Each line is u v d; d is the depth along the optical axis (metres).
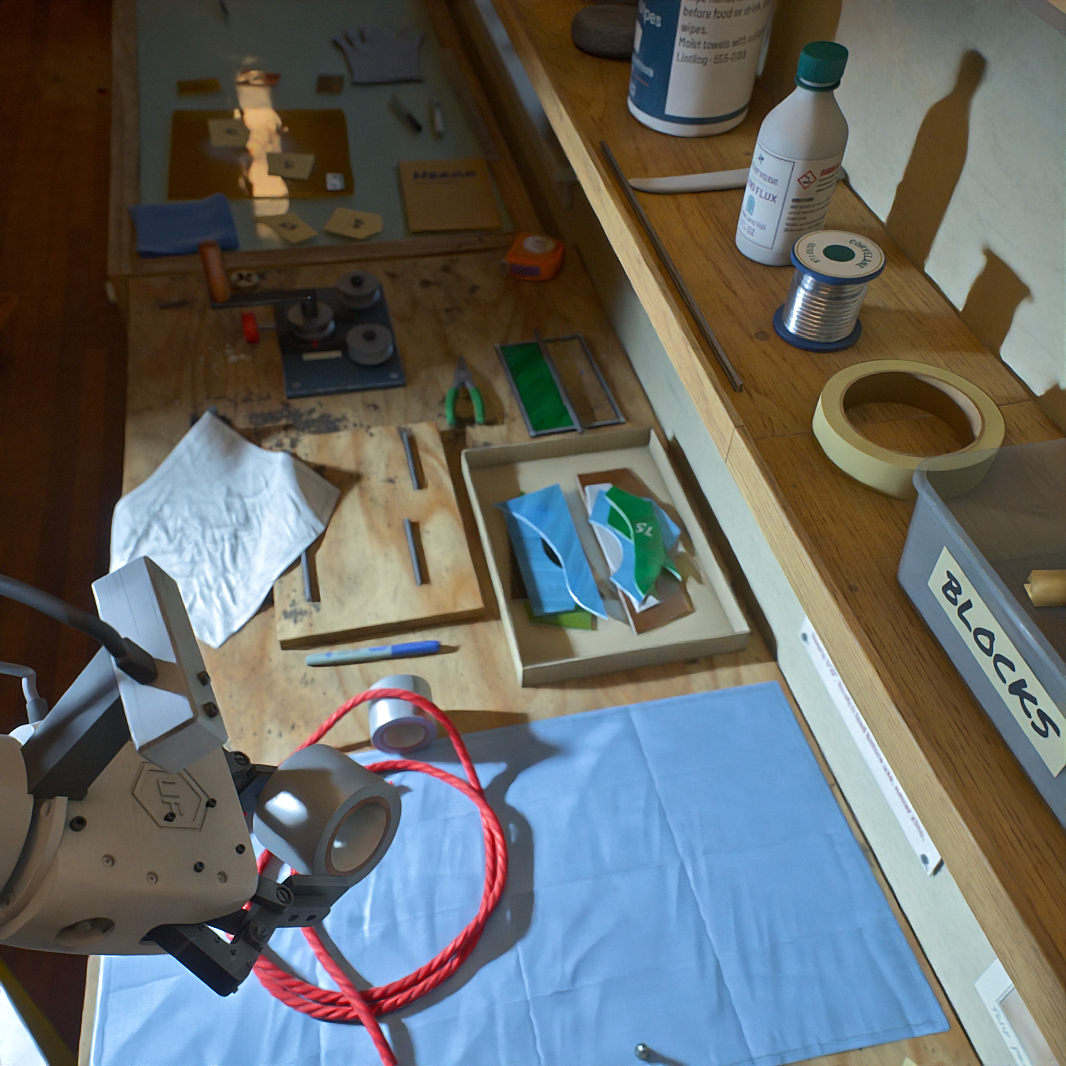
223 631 1.110
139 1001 0.860
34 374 2.758
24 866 0.432
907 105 0.761
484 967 0.881
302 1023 0.849
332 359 1.422
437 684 1.072
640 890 0.929
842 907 0.928
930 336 0.706
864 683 0.508
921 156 0.751
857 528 0.580
